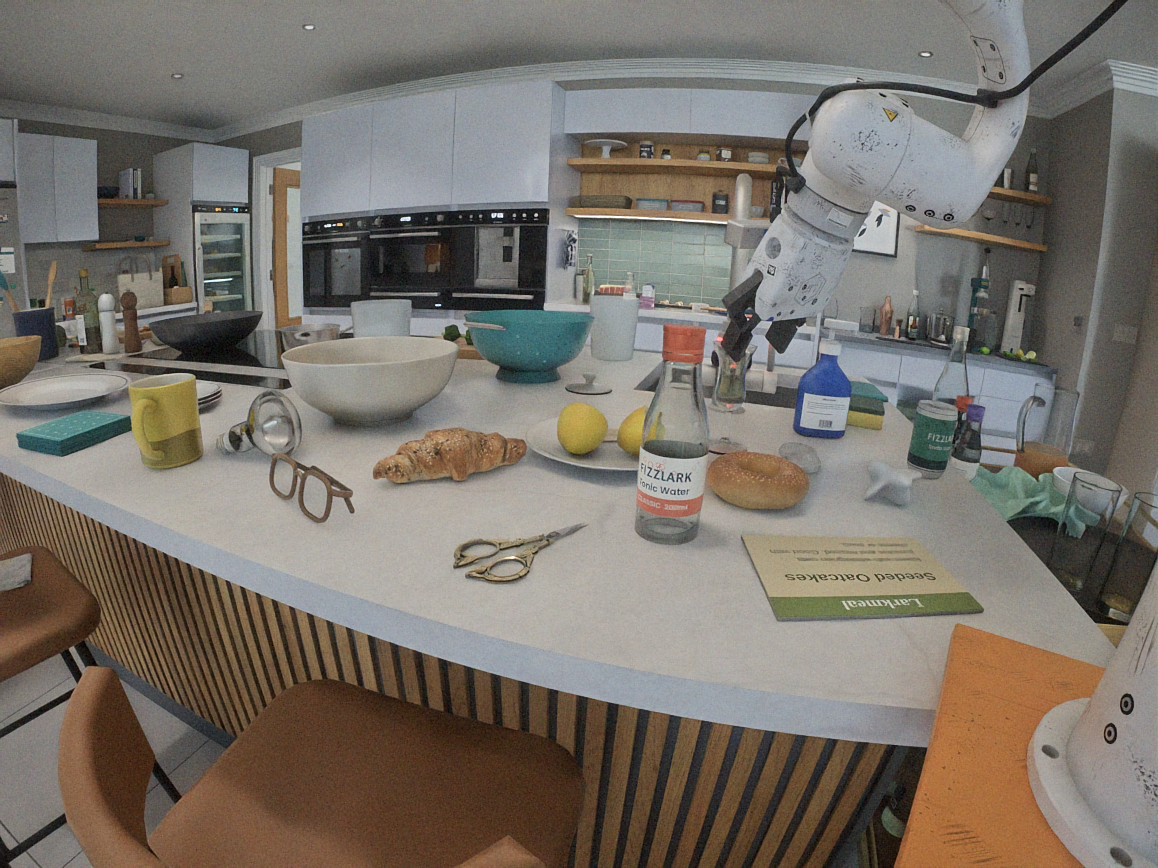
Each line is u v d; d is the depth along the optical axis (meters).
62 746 0.263
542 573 0.397
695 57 2.829
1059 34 1.611
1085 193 2.100
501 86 2.776
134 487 0.482
